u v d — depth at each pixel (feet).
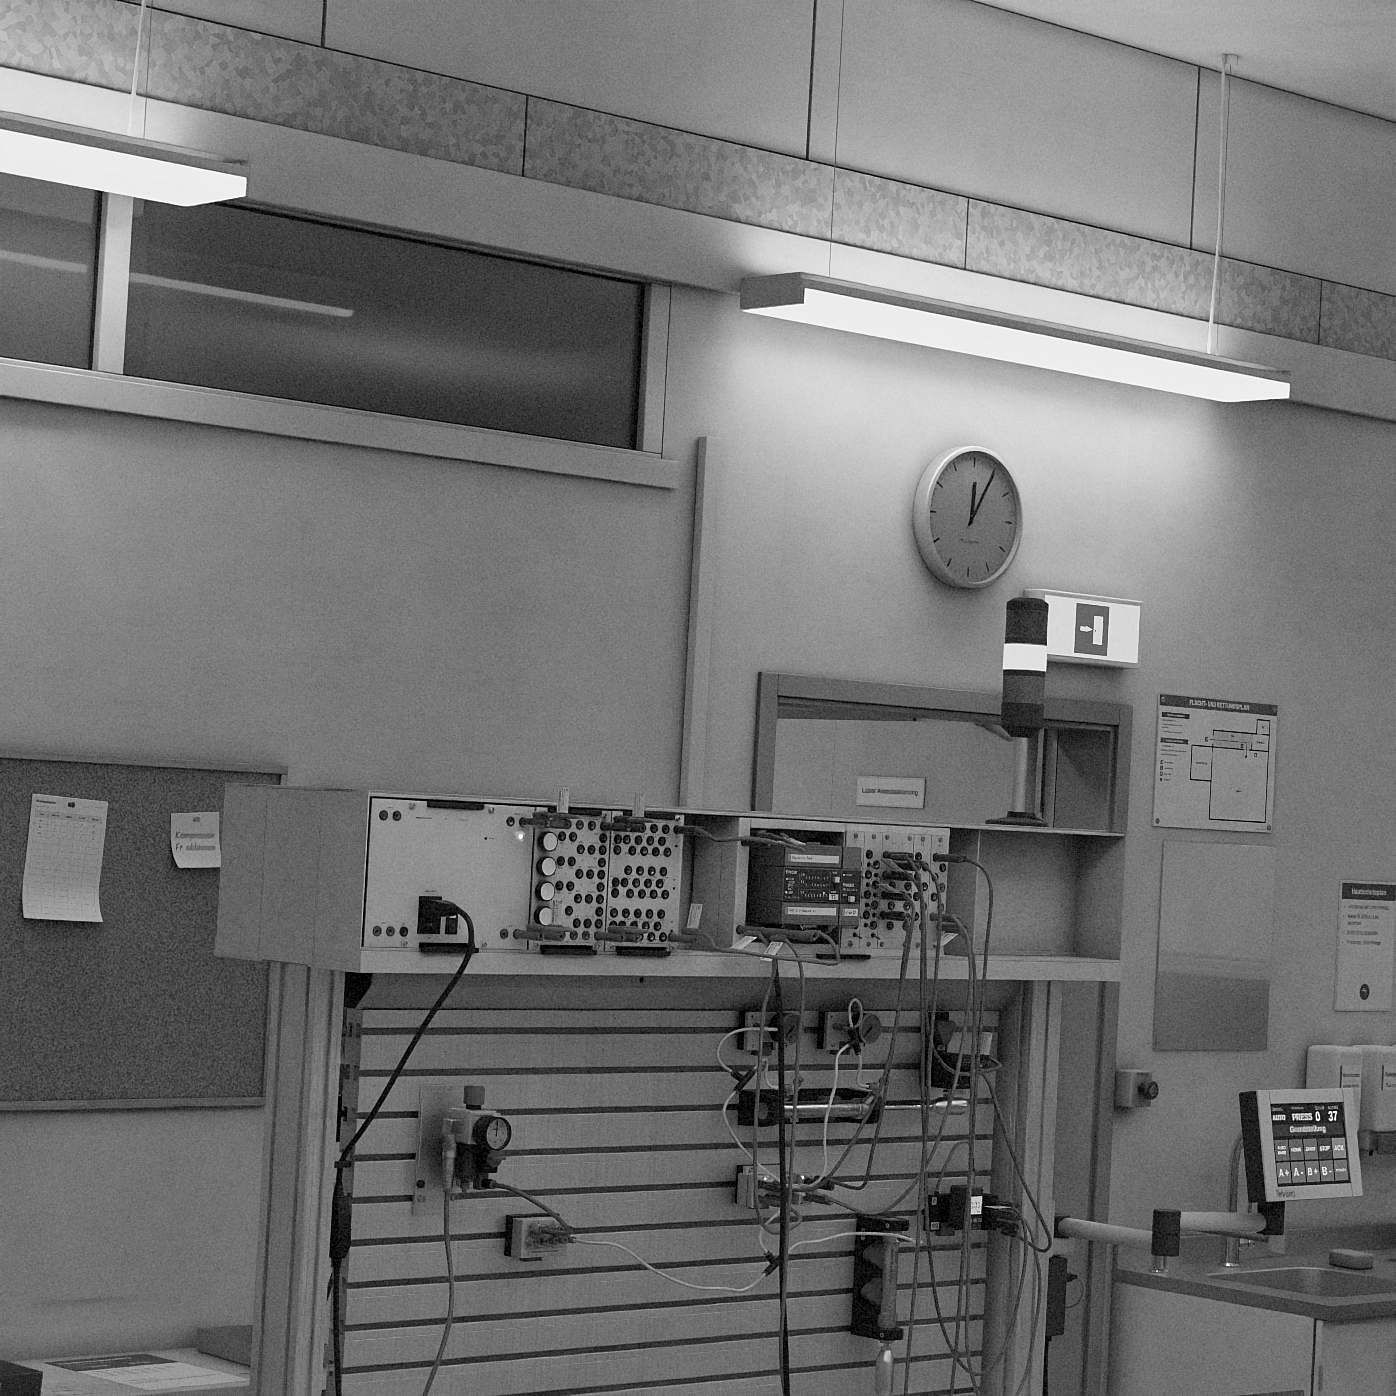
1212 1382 24.239
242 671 19.838
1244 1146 15.336
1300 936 26.413
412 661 20.661
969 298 23.737
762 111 22.492
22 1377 17.608
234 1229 19.837
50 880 18.942
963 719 24.106
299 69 19.987
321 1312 13.093
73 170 18.444
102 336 19.191
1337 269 26.580
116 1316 19.309
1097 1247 24.812
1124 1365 24.843
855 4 23.054
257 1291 13.229
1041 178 24.305
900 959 14.721
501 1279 13.810
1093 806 24.991
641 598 21.880
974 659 23.947
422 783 20.720
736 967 14.067
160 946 19.427
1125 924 25.044
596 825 13.569
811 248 22.719
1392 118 26.932
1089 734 25.063
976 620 23.957
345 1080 13.389
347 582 20.333
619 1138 14.219
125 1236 19.343
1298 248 26.255
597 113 21.510
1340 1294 25.467
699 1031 14.566
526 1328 13.896
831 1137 15.040
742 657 22.471
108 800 19.188
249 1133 19.901
